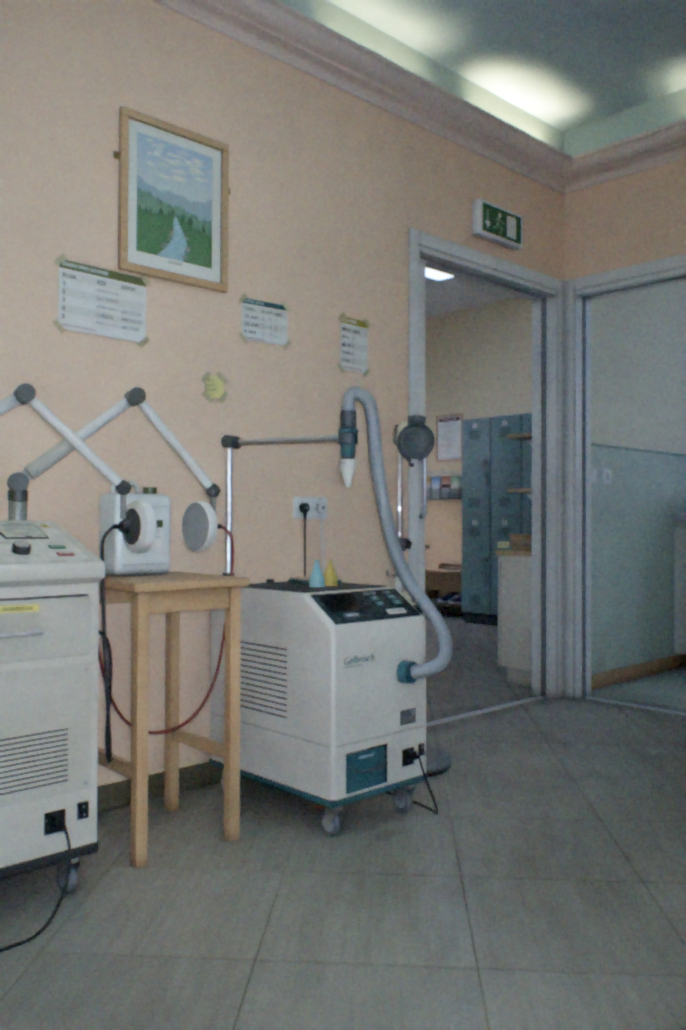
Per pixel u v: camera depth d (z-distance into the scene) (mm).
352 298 3456
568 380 4463
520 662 4719
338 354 3402
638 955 1811
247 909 2018
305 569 3240
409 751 2617
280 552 3194
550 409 4466
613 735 3669
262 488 3139
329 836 2485
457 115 3751
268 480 3158
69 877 2078
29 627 1970
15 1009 1603
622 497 4903
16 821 1965
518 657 4729
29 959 1785
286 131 3227
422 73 3754
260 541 3131
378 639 2549
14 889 2121
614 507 4841
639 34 3600
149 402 2822
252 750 2687
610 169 4272
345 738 2455
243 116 3091
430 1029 1545
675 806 2759
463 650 6054
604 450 4772
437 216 3816
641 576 5046
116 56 2749
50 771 2017
